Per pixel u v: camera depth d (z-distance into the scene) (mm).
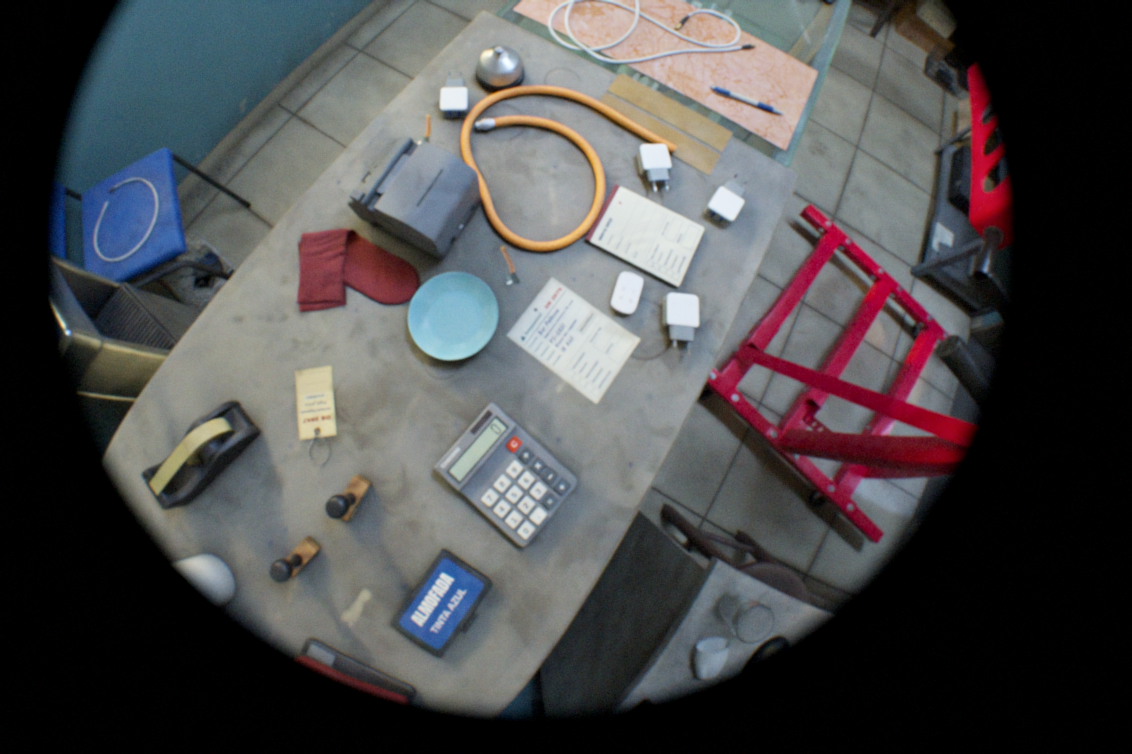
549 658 942
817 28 967
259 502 477
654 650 632
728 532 1289
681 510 1313
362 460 502
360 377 537
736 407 1312
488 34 747
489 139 668
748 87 724
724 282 599
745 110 706
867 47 2096
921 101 1985
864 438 948
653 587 785
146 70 1217
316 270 576
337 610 438
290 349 545
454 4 2054
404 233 548
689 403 539
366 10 1949
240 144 1736
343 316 563
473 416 526
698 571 693
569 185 645
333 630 428
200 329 548
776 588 852
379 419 520
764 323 1409
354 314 565
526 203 631
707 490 1336
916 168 1825
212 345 541
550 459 500
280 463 495
